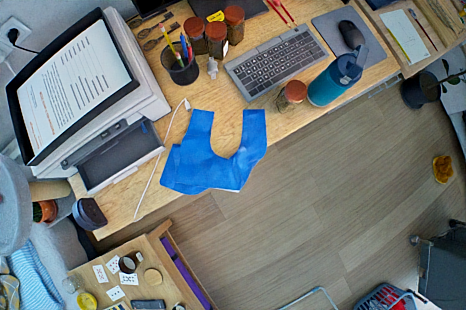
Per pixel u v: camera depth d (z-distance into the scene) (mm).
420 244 1257
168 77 571
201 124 556
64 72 411
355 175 1291
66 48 415
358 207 1278
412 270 1244
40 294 733
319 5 588
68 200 821
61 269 827
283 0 588
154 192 552
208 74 572
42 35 448
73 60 412
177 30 581
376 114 1317
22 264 753
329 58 576
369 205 1278
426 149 1302
